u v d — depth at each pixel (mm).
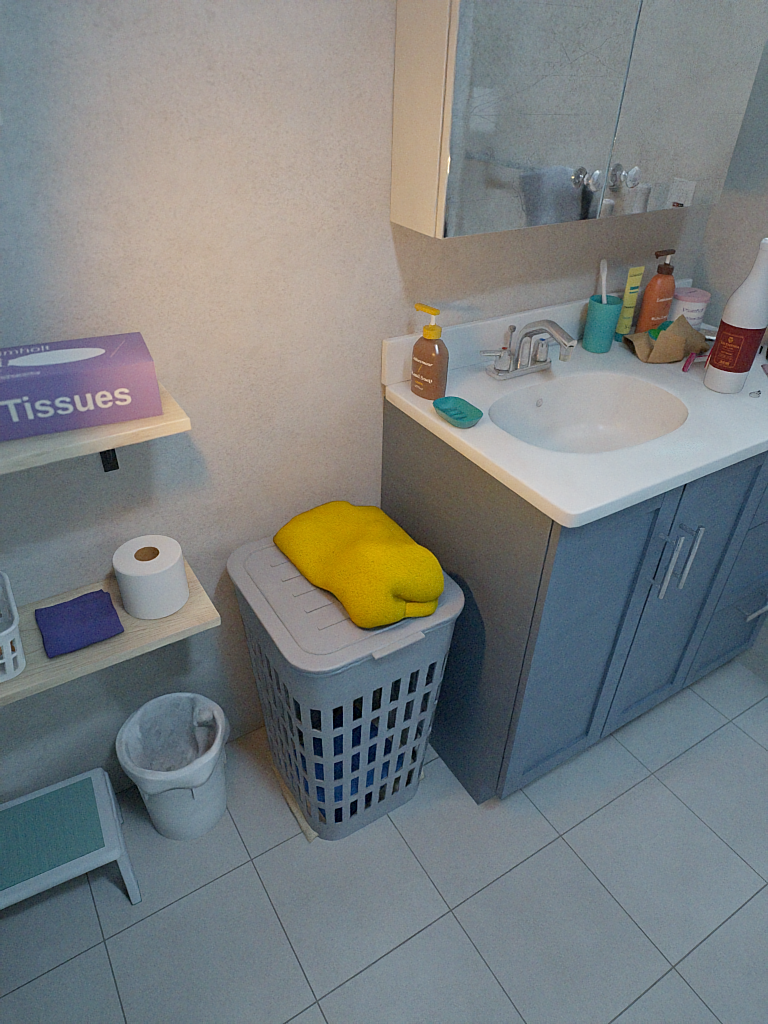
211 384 1158
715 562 1427
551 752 1477
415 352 1263
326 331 1225
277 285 1131
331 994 1232
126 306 1020
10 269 916
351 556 1181
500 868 1427
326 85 1012
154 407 940
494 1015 1212
